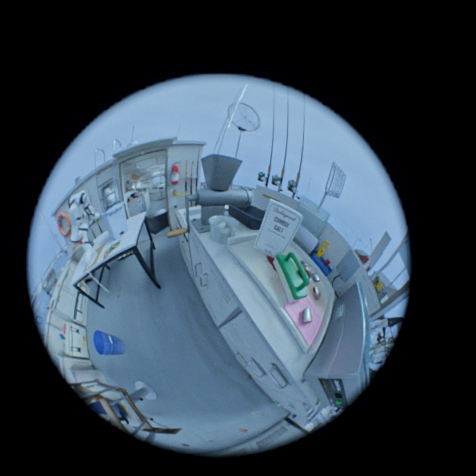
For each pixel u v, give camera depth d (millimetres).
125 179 1135
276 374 148
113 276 1055
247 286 268
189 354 674
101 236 644
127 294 951
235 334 415
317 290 226
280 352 139
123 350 401
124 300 878
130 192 1897
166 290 1131
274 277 274
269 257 332
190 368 556
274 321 201
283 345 152
